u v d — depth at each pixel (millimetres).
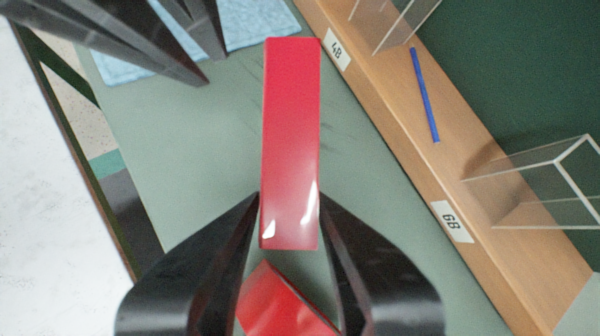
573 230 295
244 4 340
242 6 338
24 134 317
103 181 727
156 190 246
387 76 318
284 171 112
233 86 301
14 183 298
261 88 310
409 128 284
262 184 112
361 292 65
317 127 114
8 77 333
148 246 702
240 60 315
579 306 346
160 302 59
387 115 296
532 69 261
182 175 256
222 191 260
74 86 536
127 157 249
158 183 248
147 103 271
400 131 289
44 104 333
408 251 286
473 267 285
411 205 306
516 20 255
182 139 267
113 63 272
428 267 286
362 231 87
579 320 355
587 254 293
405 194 309
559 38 234
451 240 296
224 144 276
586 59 225
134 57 83
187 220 244
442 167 292
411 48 335
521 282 268
